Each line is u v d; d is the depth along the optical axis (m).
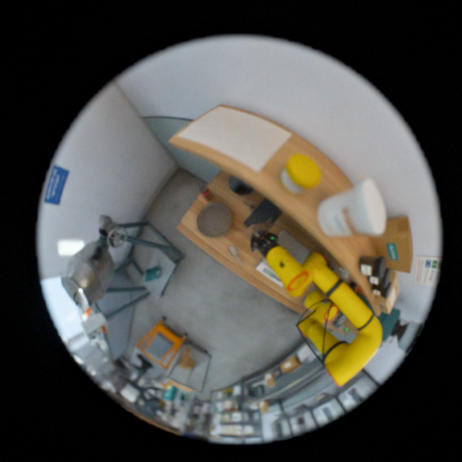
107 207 0.694
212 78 0.118
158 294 1.134
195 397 1.296
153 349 1.048
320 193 0.237
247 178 0.237
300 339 1.392
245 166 0.236
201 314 1.391
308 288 0.671
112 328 0.647
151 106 0.268
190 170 1.331
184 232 0.671
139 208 1.216
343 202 0.150
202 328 1.386
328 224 0.205
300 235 0.677
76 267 0.194
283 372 0.947
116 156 0.477
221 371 1.364
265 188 0.236
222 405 0.733
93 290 0.290
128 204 0.992
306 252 0.620
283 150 0.238
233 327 1.391
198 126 0.237
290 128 0.240
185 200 1.417
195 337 1.381
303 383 0.605
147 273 0.923
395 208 0.125
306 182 0.176
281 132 0.239
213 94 0.199
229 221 0.675
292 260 0.325
